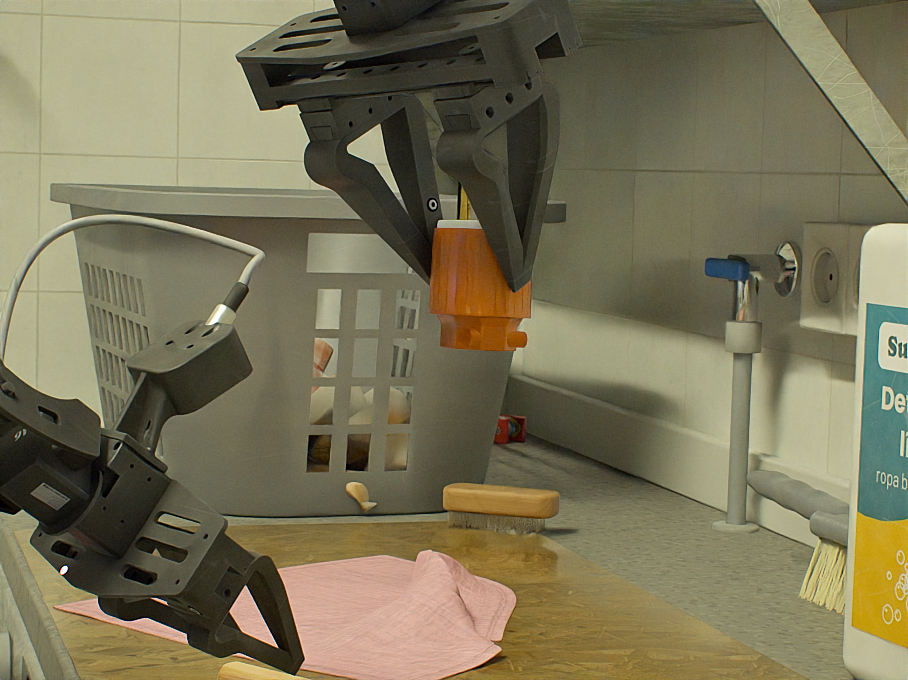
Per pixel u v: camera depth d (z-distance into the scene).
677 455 1.937
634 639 1.312
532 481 1.991
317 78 0.815
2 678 1.700
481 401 1.784
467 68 0.753
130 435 1.006
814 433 1.705
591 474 2.049
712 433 1.904
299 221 1.682
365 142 2.361
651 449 1.999
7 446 0.986
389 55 0.813
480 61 0.751
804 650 1.303
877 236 1.191
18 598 1.508
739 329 1.724
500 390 1.809
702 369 1.927
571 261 2.274
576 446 2.203
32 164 2.260
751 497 1.779
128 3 2.274
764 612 1.414
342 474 1.745
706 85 1.922
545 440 2.303
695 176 1.945
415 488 1.770
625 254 2.118
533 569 1.536
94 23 2.265
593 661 1.249
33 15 2.247
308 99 0.820
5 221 2.257
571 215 2.275
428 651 1.257
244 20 2.311
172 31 2.290
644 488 1.967
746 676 1.223
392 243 0.838
